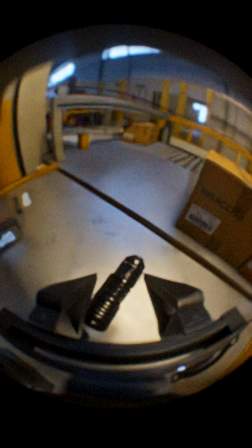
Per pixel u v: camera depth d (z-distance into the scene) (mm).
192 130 1189
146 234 377
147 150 1105
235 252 261
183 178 696
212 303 213
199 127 1110
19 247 298
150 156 923
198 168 920
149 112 1040
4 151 421
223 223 268
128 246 344
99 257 314
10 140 413
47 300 56
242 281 233
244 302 173
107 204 460
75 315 78
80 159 760
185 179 691
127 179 597
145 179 616
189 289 64
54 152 695
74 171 628
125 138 1249
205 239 332
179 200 516
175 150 1287
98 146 1022
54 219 390
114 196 490
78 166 676
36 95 433
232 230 252
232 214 237
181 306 53
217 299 218
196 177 753
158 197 513
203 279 270
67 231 362
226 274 267
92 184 542
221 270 280
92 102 591
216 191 249
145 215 429
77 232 363
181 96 1182
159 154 1023
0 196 451
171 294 64
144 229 390
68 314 78
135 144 1189
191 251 342
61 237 344
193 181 692
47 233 348
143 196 507
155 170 719
